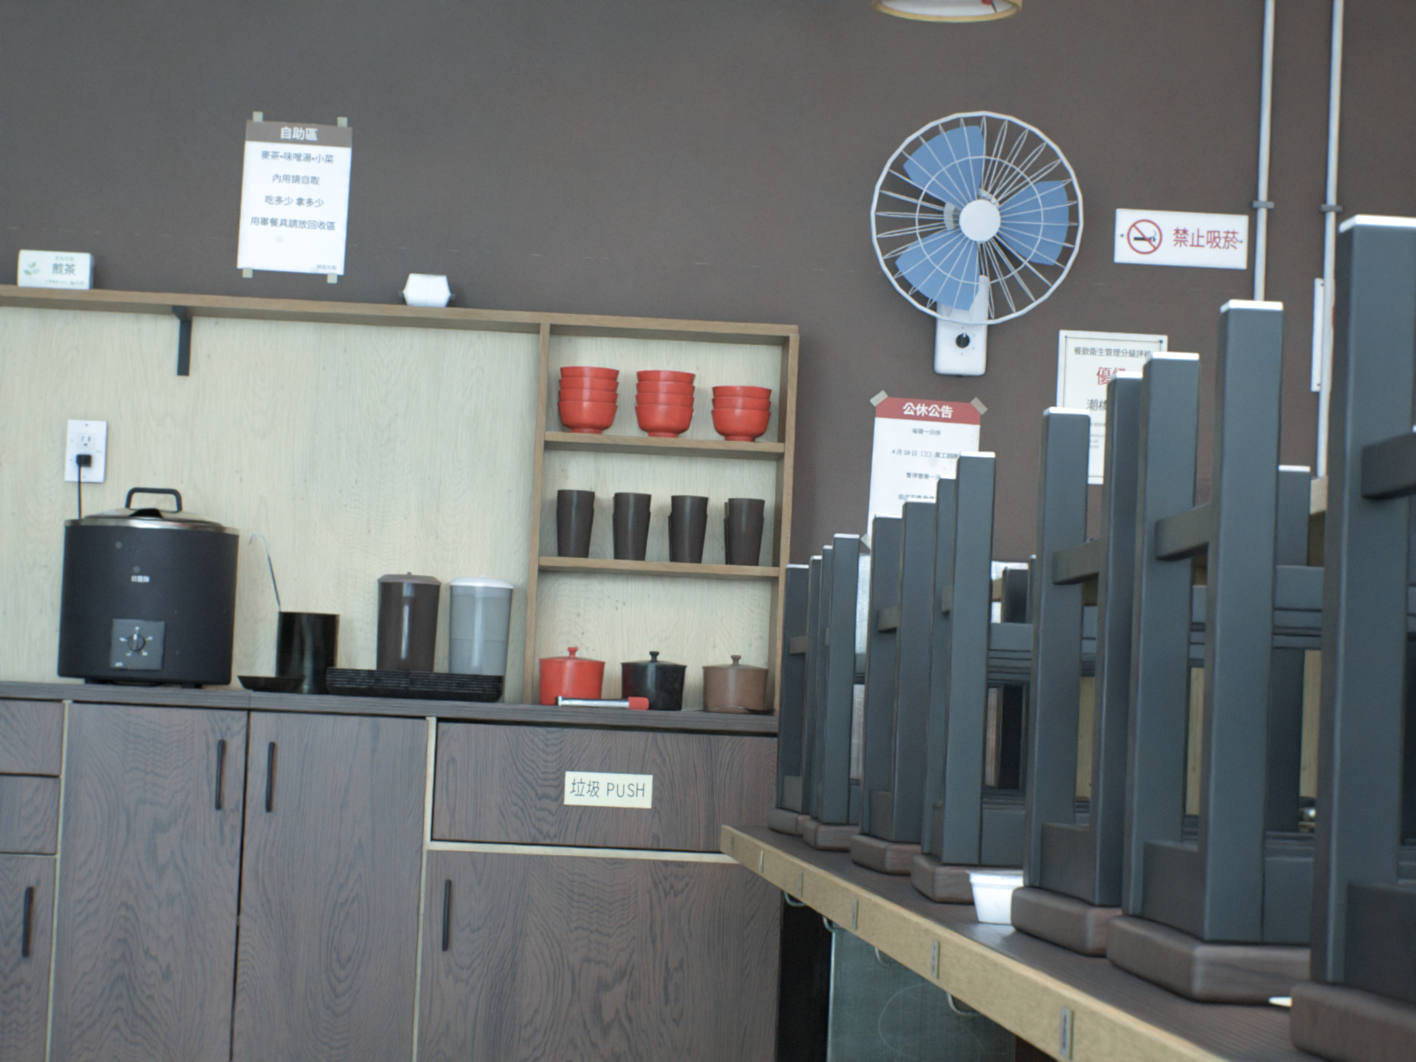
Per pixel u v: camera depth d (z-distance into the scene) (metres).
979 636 3.170
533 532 6.885
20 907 6.543
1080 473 2.734
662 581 7.116
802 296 7.179
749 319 7.171
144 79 7.137
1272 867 2.039
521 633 7.097
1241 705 2.035
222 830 6.568
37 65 7.127
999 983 2.346
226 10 7.152
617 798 6.626
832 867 3.933
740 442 6.919
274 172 7.137
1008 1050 6.755
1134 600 2.343
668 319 6.960
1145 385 2.340
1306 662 4.353
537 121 7.171
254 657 7.068
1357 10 7.267
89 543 6.703
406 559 7.093
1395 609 1.701
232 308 6.929
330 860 6.575
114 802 6.561
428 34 7.170
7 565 7.053
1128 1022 1.860
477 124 7.165
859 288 7.186
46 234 7.110
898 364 7.181
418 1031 6.567
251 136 7.139
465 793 6.613
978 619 3.171
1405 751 2.740
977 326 7.143
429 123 7.160
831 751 4.518
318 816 6.579
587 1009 6.584
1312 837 2.739
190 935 6.555
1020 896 2.703
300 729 6.585
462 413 7.114
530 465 7.116
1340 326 1.723
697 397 7.140
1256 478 2.042
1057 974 2.225
